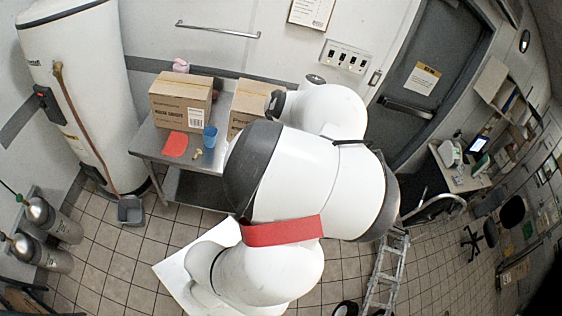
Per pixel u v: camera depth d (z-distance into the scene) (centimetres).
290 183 16.7
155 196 150.2
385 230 15.3
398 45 98.2
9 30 47.7
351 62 106.0
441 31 91.6
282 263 14.5
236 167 18.1
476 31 79.3
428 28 93.6
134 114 120.0
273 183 17.1
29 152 75.7
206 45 114.5
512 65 70.6
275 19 100.7
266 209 17.2
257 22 102.8
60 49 54.9
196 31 108.8
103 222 119.2
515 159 98.0
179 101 86.5
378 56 105.8
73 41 57.8
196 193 137.8
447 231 136.5
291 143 18.6
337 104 22.5
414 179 158.0
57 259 66.6
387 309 69.1
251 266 15.0
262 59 117.7
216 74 126.8
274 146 18.0
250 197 17.4
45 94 60.2
